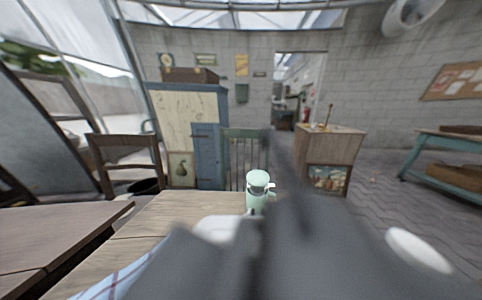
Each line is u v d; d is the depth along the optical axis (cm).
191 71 106.4
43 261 31.0
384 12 202.2
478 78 233.5
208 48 222.7
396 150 277.6
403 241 14.5
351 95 244.9
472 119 258.6
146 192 103.7
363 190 147.2
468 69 228.8
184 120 120.3
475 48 220.2
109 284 24.6
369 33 210.4
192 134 121.2
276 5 186.7
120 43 218.5
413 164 217.3
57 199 133.5
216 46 221.2
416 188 157.6
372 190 148.1
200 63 231.2
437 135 145.0
